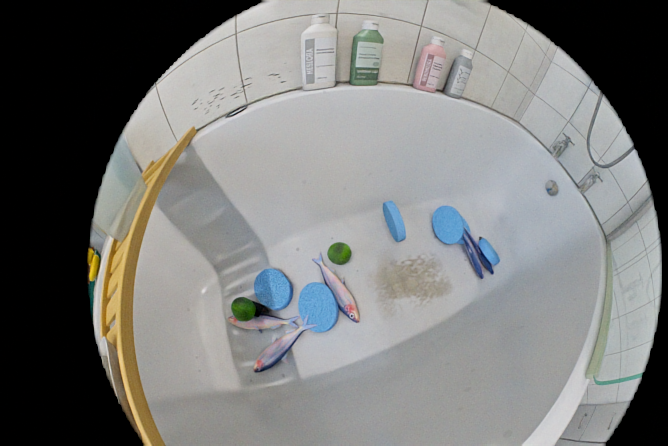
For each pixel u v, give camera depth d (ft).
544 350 0.525
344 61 0.661
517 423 0.285
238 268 1.611
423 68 0.737
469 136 1.464
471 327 1.518
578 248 1.074
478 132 1.416
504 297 1.723
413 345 1.562
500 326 1.185
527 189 1.768
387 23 0.362
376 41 0.470
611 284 0.412
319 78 0.654
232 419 0.796
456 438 0.384
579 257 0.978
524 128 1.417
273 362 1.295
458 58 0.625
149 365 0.454
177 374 0.750
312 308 1.500
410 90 0.909
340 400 1.106
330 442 0.594
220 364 1.210
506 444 0.236
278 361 1.321
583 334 0.363
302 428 0.770
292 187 1.360
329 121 0.976
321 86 0.718
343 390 1.250
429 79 0.832
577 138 0.725
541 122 1.132
